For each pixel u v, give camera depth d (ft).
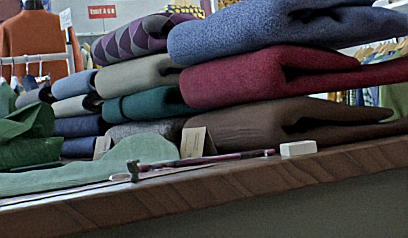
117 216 2.366
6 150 3.754
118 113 4.324
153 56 3.966
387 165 2.914
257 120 3.069
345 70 3.257
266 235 2.799
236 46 3.198
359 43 3.775
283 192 2.857
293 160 2.713
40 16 15.521
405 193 3.145
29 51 15.261
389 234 3.079
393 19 3.188
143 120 4.271
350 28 3.097
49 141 3.885
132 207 2.394
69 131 5.157
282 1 2.963
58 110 5.278
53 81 15.401
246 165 2.655
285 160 2.702
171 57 3.610
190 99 3.547
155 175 2.684
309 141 2.858
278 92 3.005
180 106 3.912
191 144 3.218
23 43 15.258
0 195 2.551
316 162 2.755
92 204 2.332
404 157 2.960
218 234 2.704
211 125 3.401
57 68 15.469
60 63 15.514
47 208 2.264
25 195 2.569
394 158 2.935
